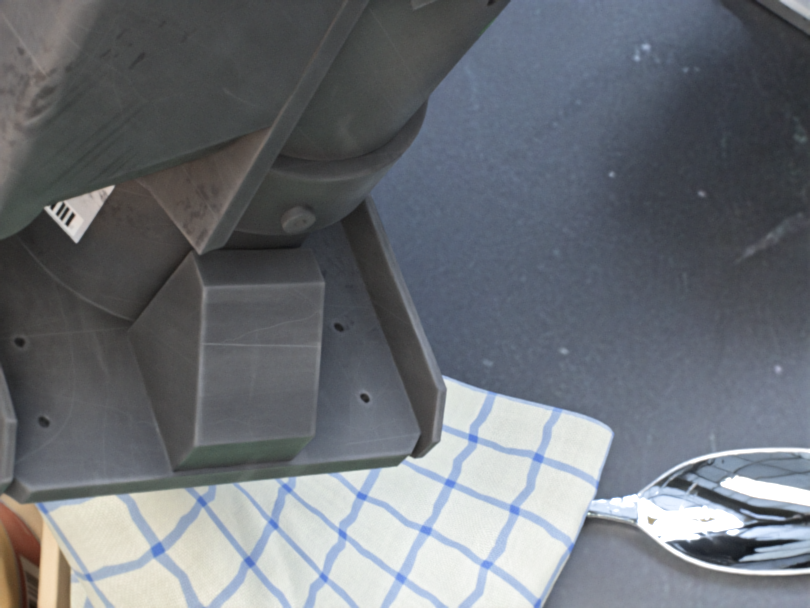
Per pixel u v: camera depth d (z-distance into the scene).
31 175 0.245
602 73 0.578
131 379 0.343
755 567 0.527
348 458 0.359
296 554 0.474
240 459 0.343
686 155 0.569
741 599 0.531
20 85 0.234
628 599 0.534
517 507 0.522
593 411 0.549
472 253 0.565
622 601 0.534
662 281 0.559
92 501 0.428
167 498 0.440
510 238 0.566
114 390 0.339
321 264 0.380
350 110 0.309
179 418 0.334
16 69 0.234
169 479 0.337
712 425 0.546
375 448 0.363
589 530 0.540
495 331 0.558
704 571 0.534
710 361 0.551
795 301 0.554
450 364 0.556
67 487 0.324
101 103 0.242
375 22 0.292
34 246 0.344
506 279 0.562
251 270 0.334
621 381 0.551
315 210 0.327
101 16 0.226
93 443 0.332
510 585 0.511
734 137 0.569
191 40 0.244
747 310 0.554
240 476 0.347
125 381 0.342
